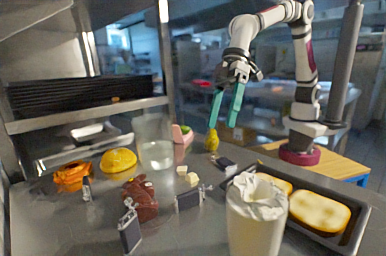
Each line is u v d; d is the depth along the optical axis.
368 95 2.723
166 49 0.813
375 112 3.301
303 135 0.809
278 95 1.716
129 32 9.685
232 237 0.274
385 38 2.986
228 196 0.275
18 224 0.397
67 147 1.445
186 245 0.338
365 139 2.896
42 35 1.344
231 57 0.445
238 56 0.444
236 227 0.257
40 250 0.339
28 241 0.357
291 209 0.388
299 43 0.662
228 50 0.450
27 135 1.406
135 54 9.785
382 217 0.377
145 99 0.801
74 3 0.488
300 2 0.596
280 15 0.530
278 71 4.366
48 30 1.277
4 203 0.483
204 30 5.717
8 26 0.366
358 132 2.959
